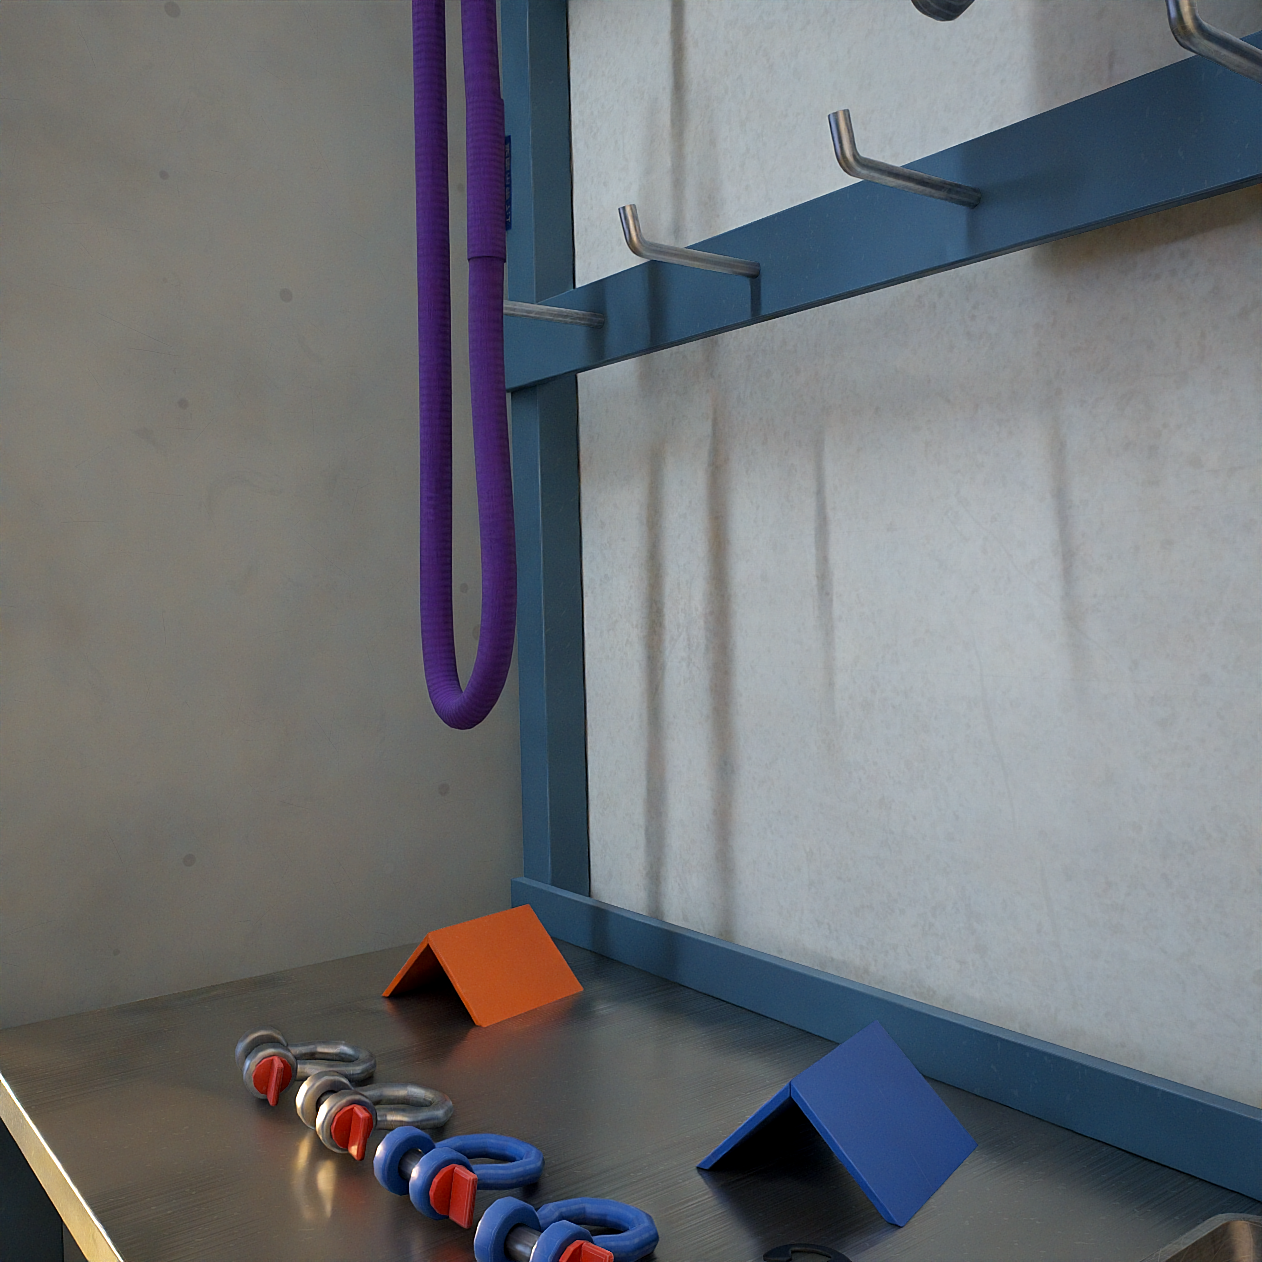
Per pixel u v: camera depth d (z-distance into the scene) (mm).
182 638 887
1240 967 573
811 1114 526
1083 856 637
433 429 787
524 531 982
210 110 898
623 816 956
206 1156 585
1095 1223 503
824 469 774
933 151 699
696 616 878
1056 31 634
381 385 980
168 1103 648
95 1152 592
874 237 671
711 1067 679
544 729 968
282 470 931
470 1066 689
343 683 961
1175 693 594
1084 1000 639
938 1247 488
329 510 954
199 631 894
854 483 754
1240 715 570
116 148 859
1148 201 545
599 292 874
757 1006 763
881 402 735
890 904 742
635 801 943
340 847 960
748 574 833
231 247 908
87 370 848
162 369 878
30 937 827
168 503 881
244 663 914
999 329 667
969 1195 529
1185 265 584
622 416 940
